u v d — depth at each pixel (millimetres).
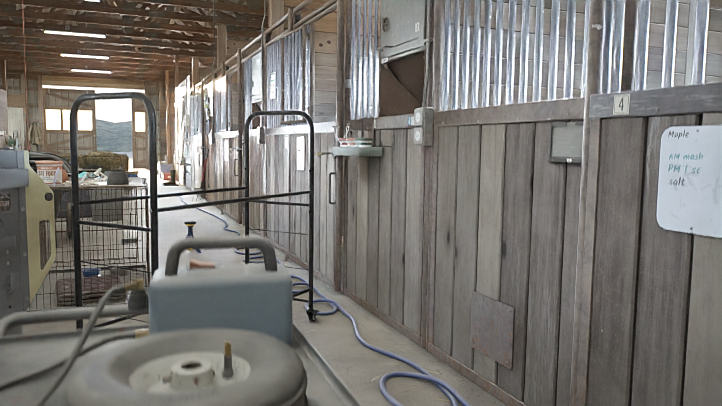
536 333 2173
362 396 2417
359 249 3787
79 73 21631
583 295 1855
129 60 17826
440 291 2828
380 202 3459
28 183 2119
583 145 1840
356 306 3772
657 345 1609
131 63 17871
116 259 4715
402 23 3128
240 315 846
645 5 1627
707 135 1446
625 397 1716
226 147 8112
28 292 2200
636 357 1675
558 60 3135
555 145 2041
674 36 1553
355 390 2475
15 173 2063
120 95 2308
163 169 16936
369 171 3607
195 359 652
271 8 6032
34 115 21479
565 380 2032
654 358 1619
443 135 2766
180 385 612
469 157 2562
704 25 1469
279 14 6068
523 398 2267
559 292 2059
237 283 842
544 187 2112
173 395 540
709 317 1460
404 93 3444
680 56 3497
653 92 1592
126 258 5235
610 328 1762
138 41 14540
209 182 10278
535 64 2147
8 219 2108
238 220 7420
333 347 2999
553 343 2087
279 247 5726
